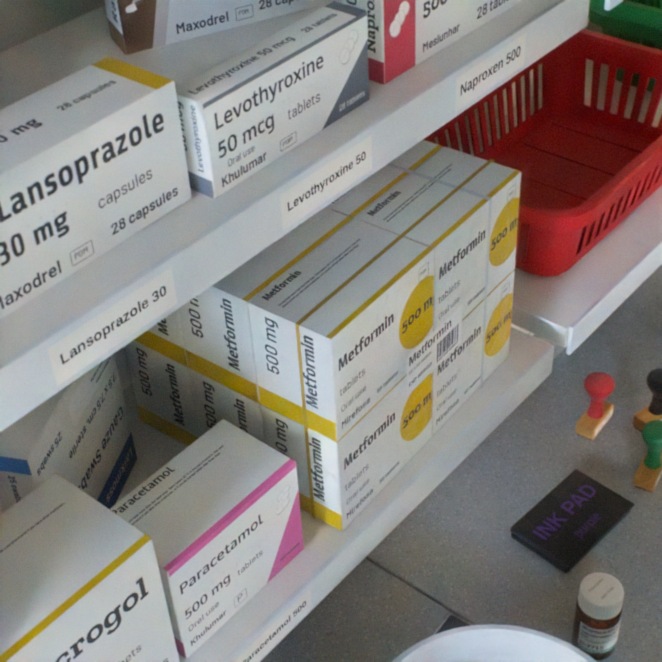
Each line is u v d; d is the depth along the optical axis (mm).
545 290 842
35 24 625
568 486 1180
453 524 1169
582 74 1011
